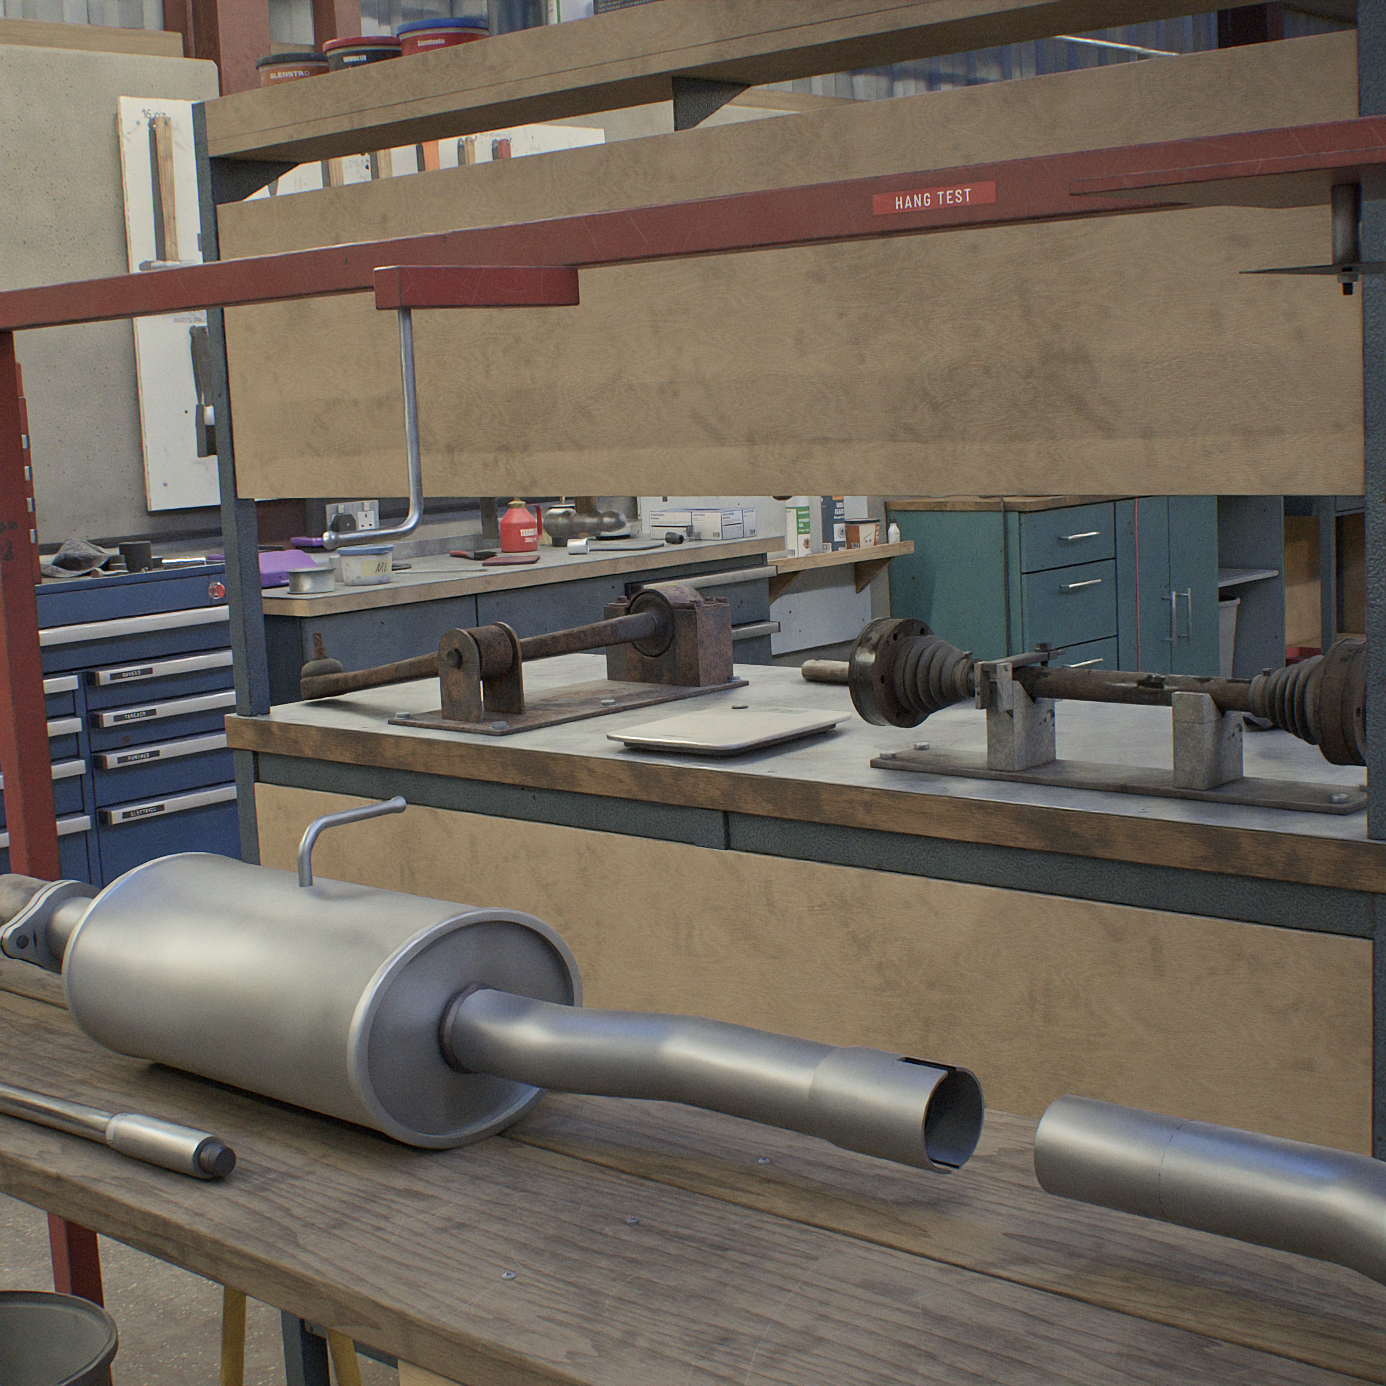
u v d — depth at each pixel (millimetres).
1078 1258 1189
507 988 1444
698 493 2054
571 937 2252
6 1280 3196
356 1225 1290
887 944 1968
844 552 5899
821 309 1925
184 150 4460
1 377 2288
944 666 1994
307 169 4695
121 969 1529
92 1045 1686
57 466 4327
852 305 1901
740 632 5053
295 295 1903
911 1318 1124
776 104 6074
